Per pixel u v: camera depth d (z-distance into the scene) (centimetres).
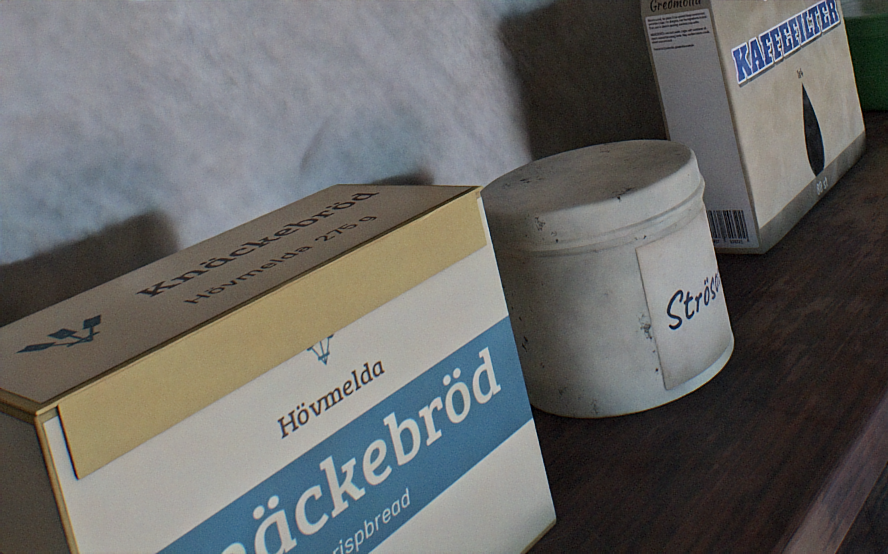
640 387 35.3
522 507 28.8
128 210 37.6
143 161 38.3
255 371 22.6
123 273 37.2
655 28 48.4
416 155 49.6
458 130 52.2
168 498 20.8
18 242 34.4
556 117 58.9
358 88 47.2
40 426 19.2
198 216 39.9
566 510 30.4
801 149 52.4
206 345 21.8
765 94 49.6
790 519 27.7
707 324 36.7
